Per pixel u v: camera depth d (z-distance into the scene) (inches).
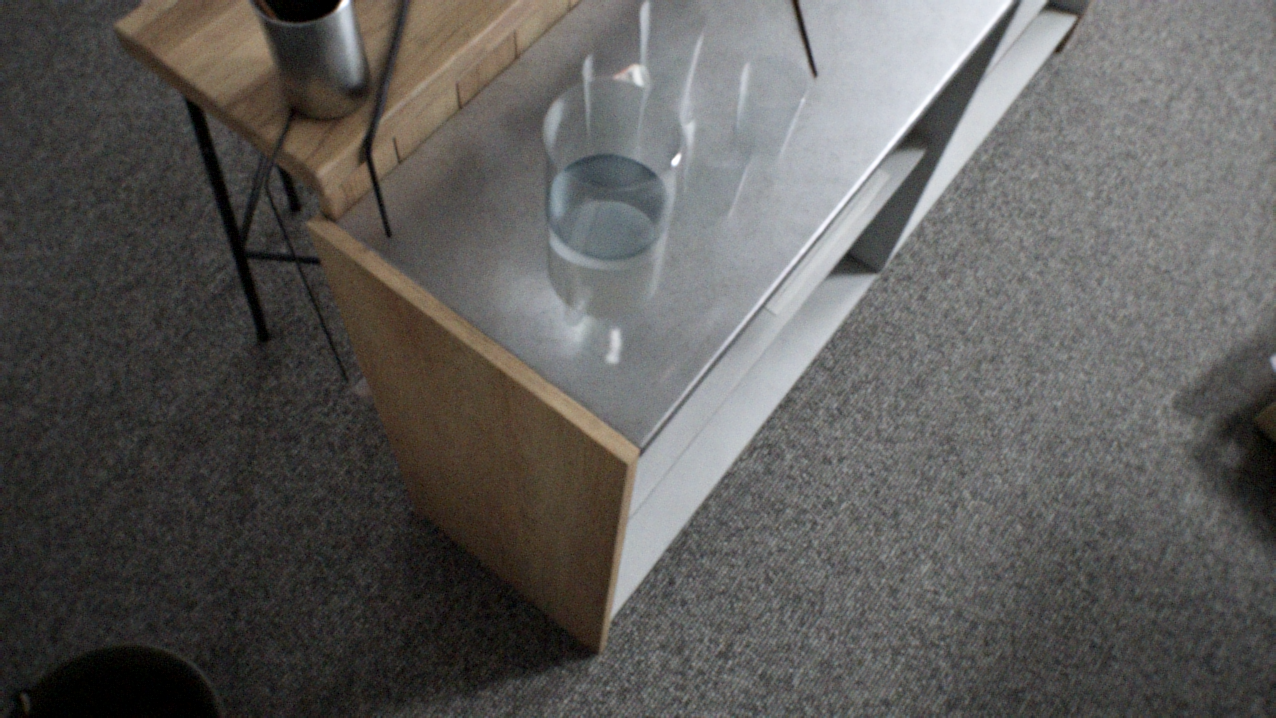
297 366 78.40
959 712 70.20
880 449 78.43
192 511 72.96
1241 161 93.19
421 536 73.21
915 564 74.61
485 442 49.19
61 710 60.37
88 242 81.98
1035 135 93.00
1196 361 83.63
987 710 70.38
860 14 49.71
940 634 72.48
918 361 82.00
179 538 72.06
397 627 70.32
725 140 45.82
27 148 85.53
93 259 81.34
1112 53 98.04
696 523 74.92
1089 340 83.86
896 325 83.33
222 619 69.82
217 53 38.66
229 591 70.67
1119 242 88.37
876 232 76.63
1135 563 75.70
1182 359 83.63
